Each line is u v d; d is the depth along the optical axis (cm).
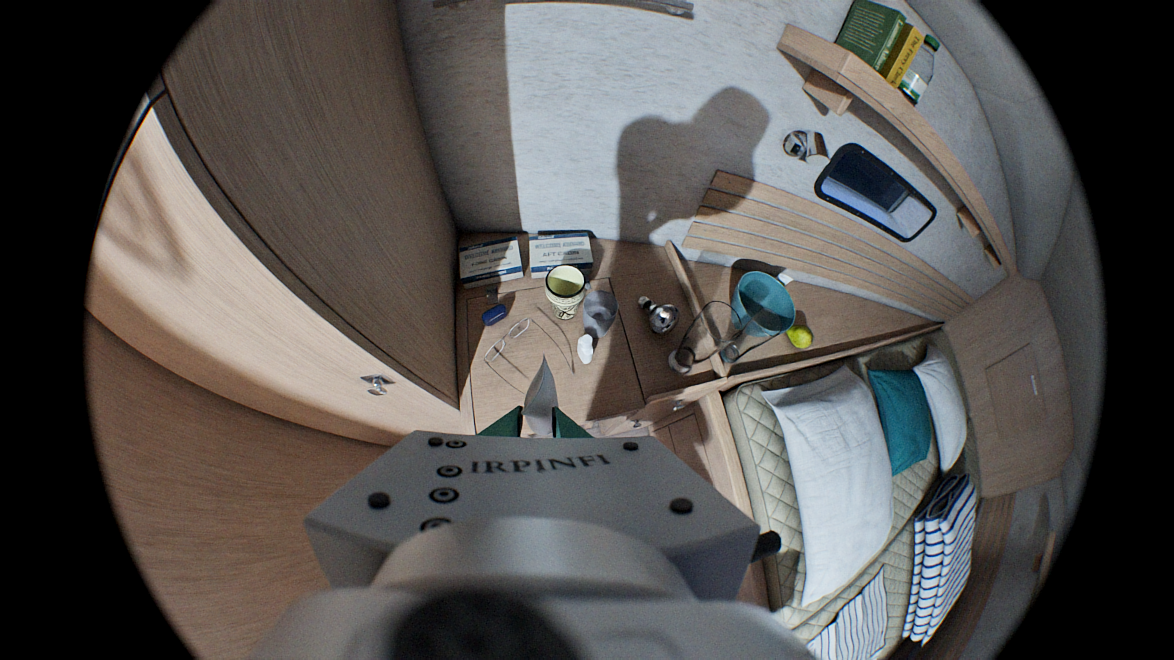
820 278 84.5
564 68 36.4
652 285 72.7
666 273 74.8
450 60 32.0
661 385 61.9
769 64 30.1
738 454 66.8
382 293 30.7
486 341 62.1
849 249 68.7
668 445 104.6
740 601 56.1
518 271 67.3
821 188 51.8
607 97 41.8
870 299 90.9
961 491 38.7
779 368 67.9
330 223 19.4
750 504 60.6
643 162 55.2
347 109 18.1
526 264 71.7
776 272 85.1
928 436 54.1
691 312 70.5
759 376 67.9
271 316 15.4
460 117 43.7
